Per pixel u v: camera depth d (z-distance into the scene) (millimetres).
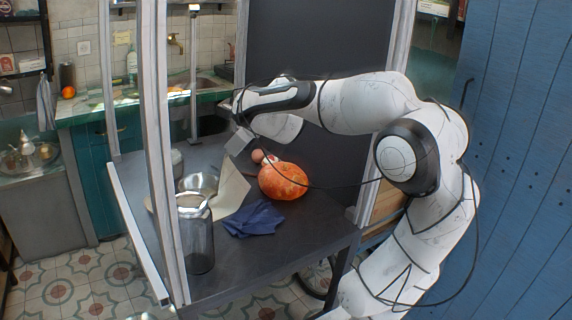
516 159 890
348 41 959
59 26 1518
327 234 1015
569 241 764
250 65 1466
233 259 886
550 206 804
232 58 2022
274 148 1451
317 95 592
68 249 1672
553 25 700
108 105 1207
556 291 810
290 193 1109
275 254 919
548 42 721
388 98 491
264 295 1624
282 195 1116
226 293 791
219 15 2101
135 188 1141
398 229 557
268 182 1118
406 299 616
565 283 786
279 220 1043
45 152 1499
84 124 1444
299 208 1128
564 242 777
